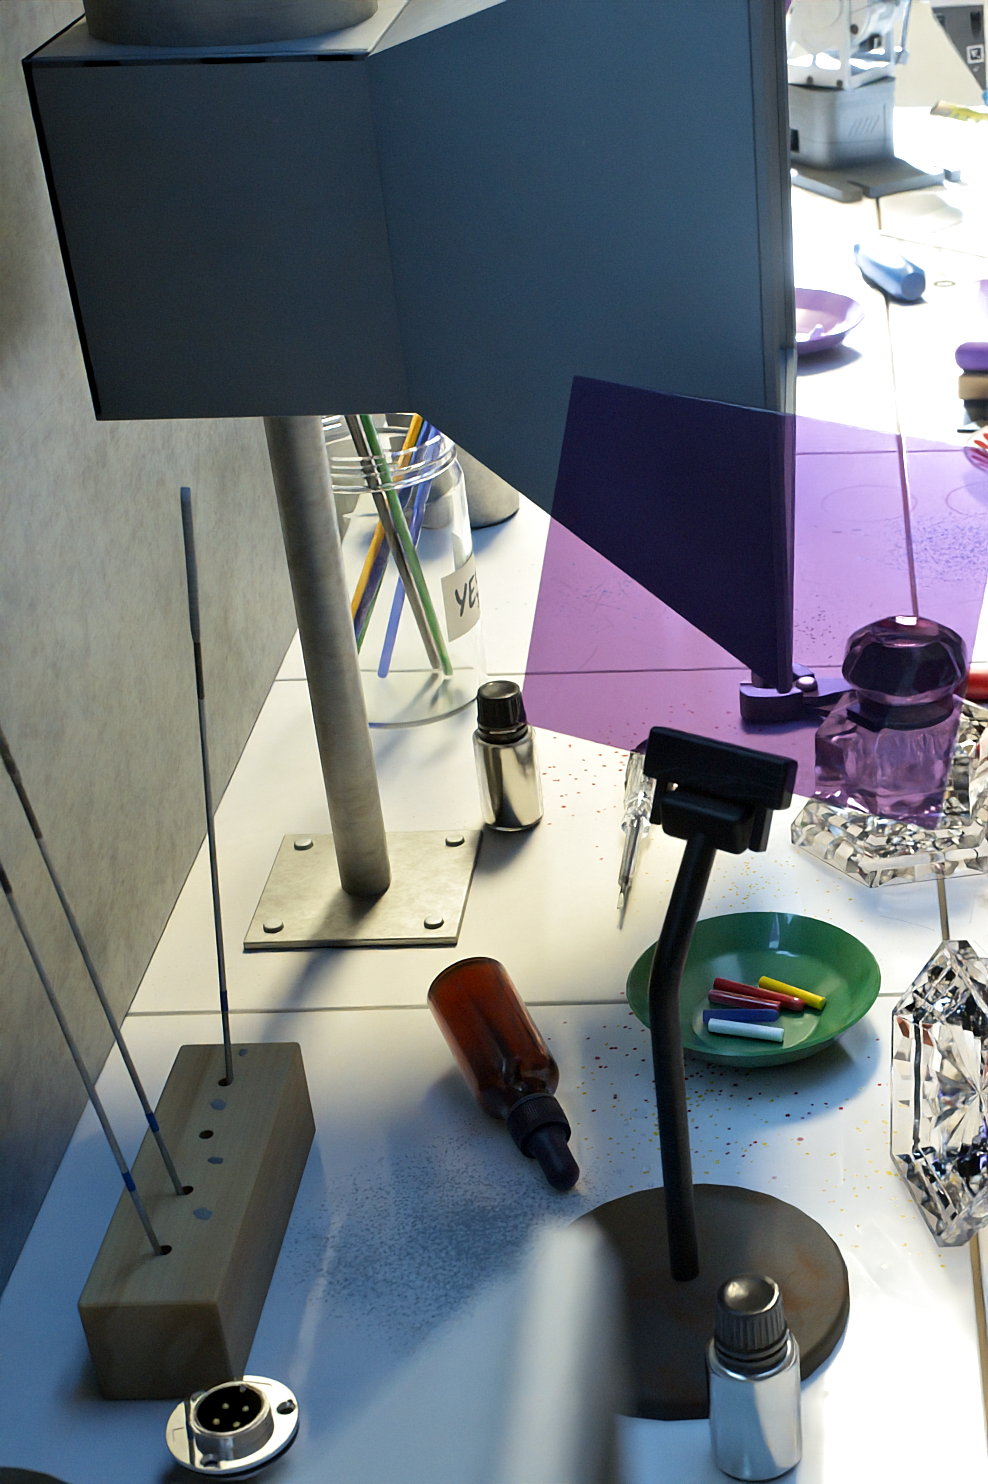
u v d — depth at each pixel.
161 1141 0.736
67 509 0.857
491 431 0.785
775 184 0.993
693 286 0.693
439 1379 0.144
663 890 0.985
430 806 1.052
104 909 0.887
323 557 0.895
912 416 1.472
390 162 0.758
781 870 0.997
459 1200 0.811
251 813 1.050
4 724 0.786
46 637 0.830
